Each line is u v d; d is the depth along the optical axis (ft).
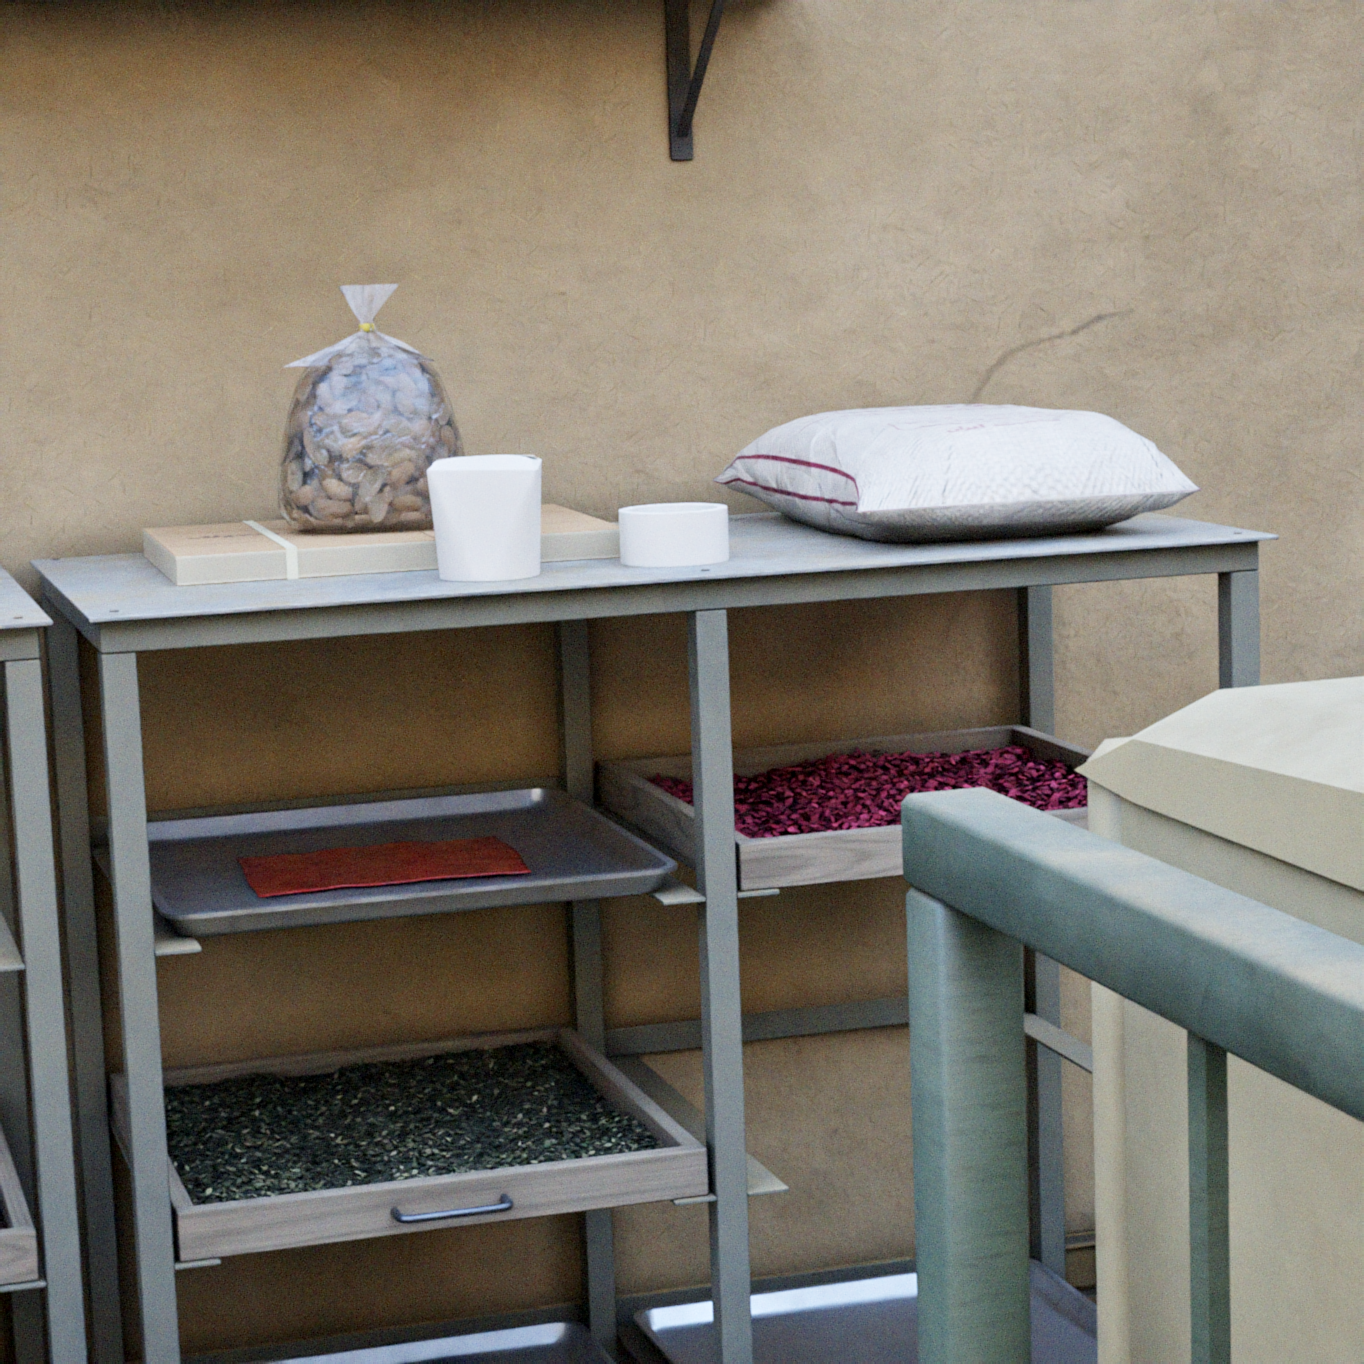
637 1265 11.343
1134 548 9.535
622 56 10.760
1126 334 11.430
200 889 9.705
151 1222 8.990
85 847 10.411
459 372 10.737
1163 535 9.788
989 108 11.167
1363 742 4.429
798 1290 11.329
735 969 9.406
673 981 11.244
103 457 10.427
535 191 10.733
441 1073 10.640
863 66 11.013
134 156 10.332
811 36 10.944
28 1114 10.635
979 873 4.705
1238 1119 4.720
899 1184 11.601
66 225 10.297
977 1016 4.942
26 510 10.377
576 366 10.852
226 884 9.766
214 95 10.381
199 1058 10.781
